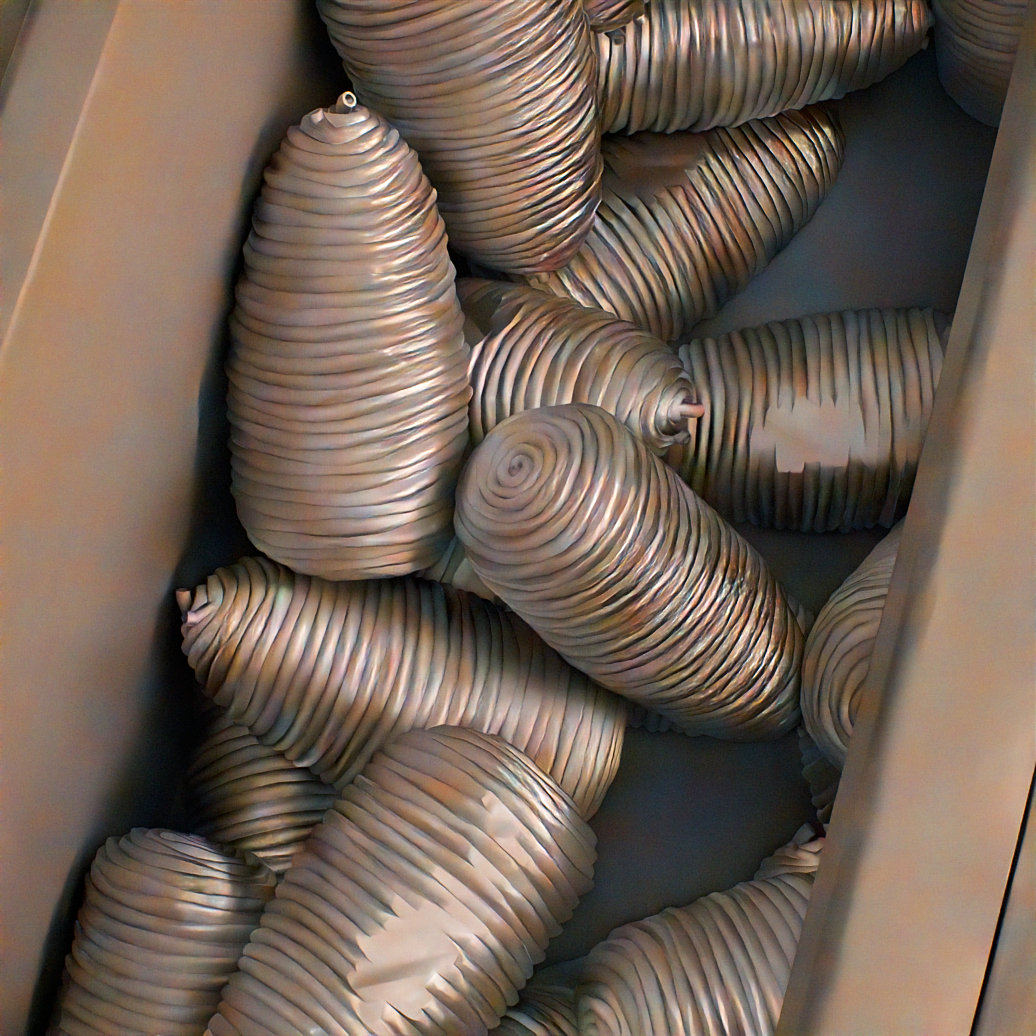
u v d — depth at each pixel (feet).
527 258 1.744
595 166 1.720
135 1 1.233
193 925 1.551
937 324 1.839
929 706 0.711
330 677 1.641
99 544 1.463
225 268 1.606
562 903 1.548
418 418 1.596
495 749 1.539
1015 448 0.727
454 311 1.605
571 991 1.634
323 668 1.641
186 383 1.582
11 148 1.198
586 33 1.643
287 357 1.585
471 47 1.579
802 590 1.920
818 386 1.805
